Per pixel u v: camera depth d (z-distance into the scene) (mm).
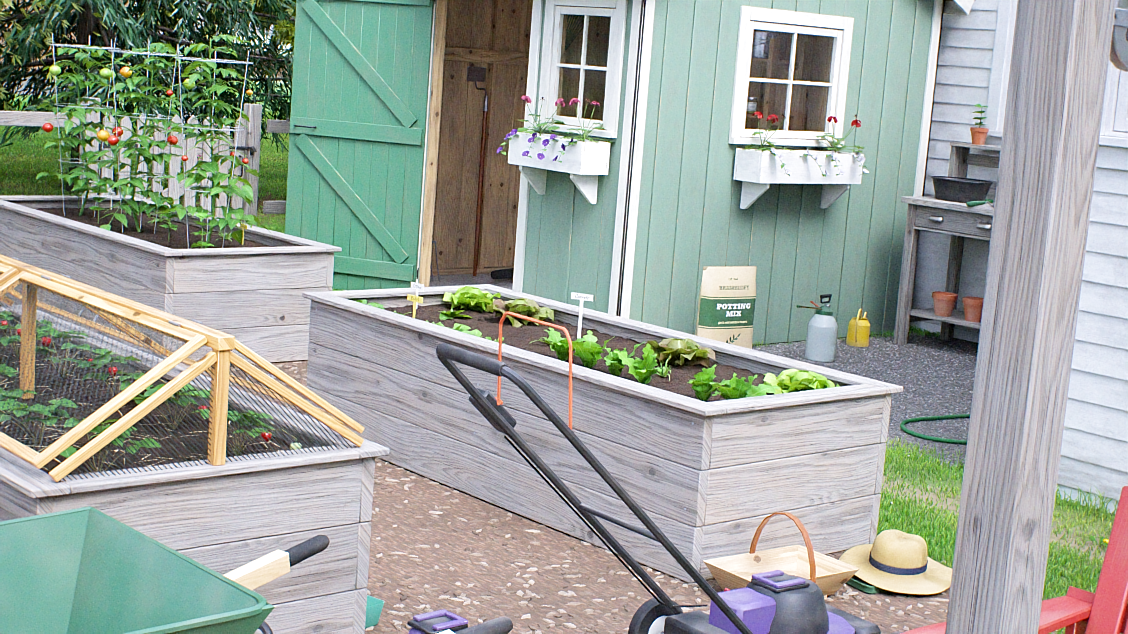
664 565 5215
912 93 10178
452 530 5521
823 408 5412
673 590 5071
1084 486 6456
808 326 9901
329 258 8146
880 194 10137
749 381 5336
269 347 8007
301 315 8095
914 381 8841
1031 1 2084
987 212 9448
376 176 10179
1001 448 2148
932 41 10190
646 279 8945
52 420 3867
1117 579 3311
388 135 10095
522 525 5640
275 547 4113
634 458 5296
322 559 4212
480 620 4666
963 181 9692
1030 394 2114
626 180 8747
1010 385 2133
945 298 9852
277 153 21209
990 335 2153
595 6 8868
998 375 2146
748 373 6009
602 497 5419
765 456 5264
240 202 11028
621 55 8737
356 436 4223
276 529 4106
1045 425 2144
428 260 10236
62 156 18292
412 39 9993
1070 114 2065
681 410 5128
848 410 5499
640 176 8779
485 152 11562
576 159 8729
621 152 8766
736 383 5322
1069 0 2044
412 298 6410
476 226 11489
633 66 8669
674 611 4377
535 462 4006
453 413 6002
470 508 5797
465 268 11616
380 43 10063
